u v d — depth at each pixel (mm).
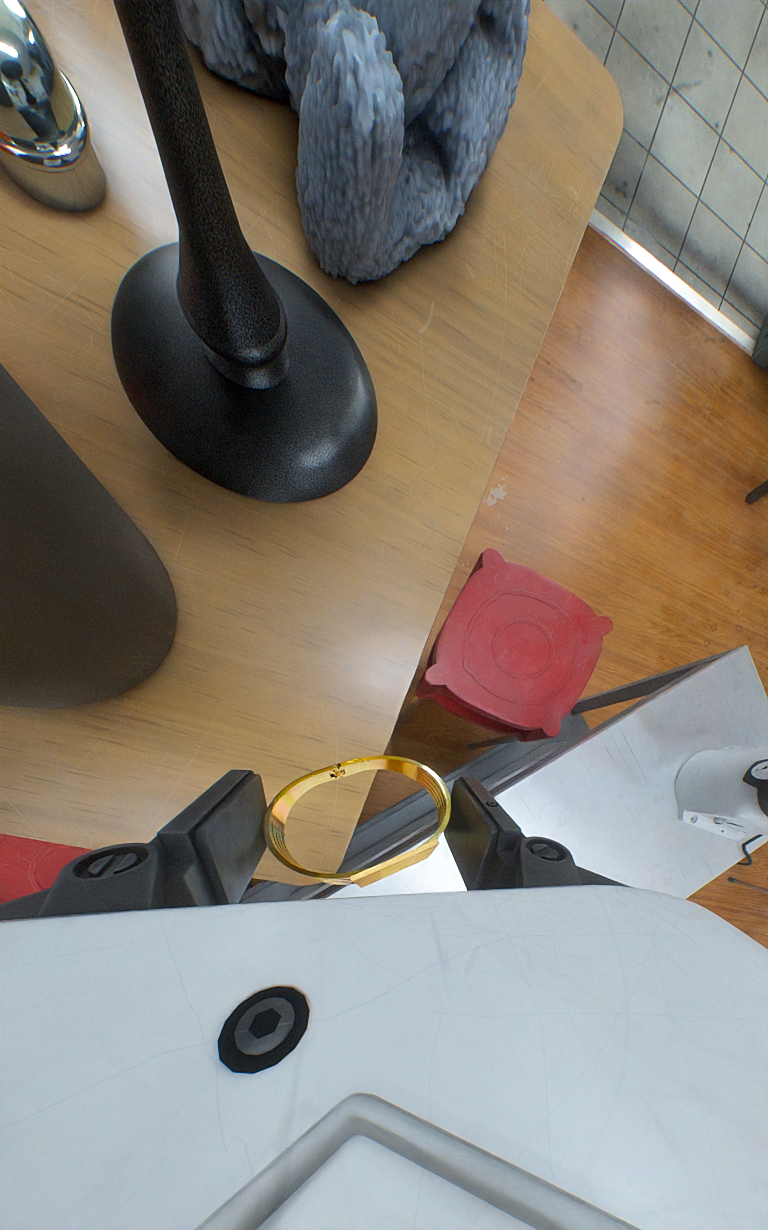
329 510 208
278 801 100
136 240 169
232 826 72
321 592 214
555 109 200
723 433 1042
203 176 118
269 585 207
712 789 470
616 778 490
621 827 507
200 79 165
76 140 148
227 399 174
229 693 212
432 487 219
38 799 198
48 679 148
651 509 1029
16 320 164
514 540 950
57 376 171
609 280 894
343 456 197
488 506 919
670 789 516
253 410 178
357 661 226
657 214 894
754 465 1085
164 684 203
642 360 948
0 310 162
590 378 924
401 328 201
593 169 210
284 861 87
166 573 190
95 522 134
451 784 873
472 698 526
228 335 154
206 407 174
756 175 935
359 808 243
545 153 203
